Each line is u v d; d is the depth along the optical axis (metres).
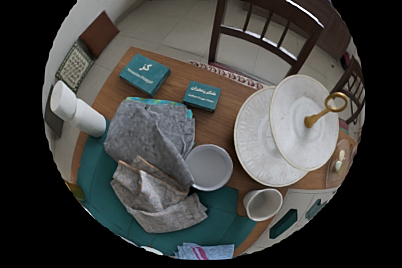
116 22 1.604
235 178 0.340
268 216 0.231
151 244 0.234
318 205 0.174
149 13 1.709
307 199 0.228
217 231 0.274
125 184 0.271
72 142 1.030
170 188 0.281
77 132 1.078
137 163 0.284
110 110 0.400
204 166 0.342
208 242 0.255
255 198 0.311
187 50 1.436
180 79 0.443
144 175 0.272
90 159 0.334
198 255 0.203
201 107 0.396
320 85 0.266
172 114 0.356
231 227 0.279
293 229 0.173
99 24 1.242
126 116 0.331
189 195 0.319
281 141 0.224
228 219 0.291
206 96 0.399
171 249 0.231
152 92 0.404
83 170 0.314
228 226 0.281
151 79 0.414
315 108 0.260
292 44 1.546
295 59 0.578
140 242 0.227
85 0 0.827
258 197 0.312
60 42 0.802
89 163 0.328
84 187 0.288
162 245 0.237
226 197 0.318
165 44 1.468
